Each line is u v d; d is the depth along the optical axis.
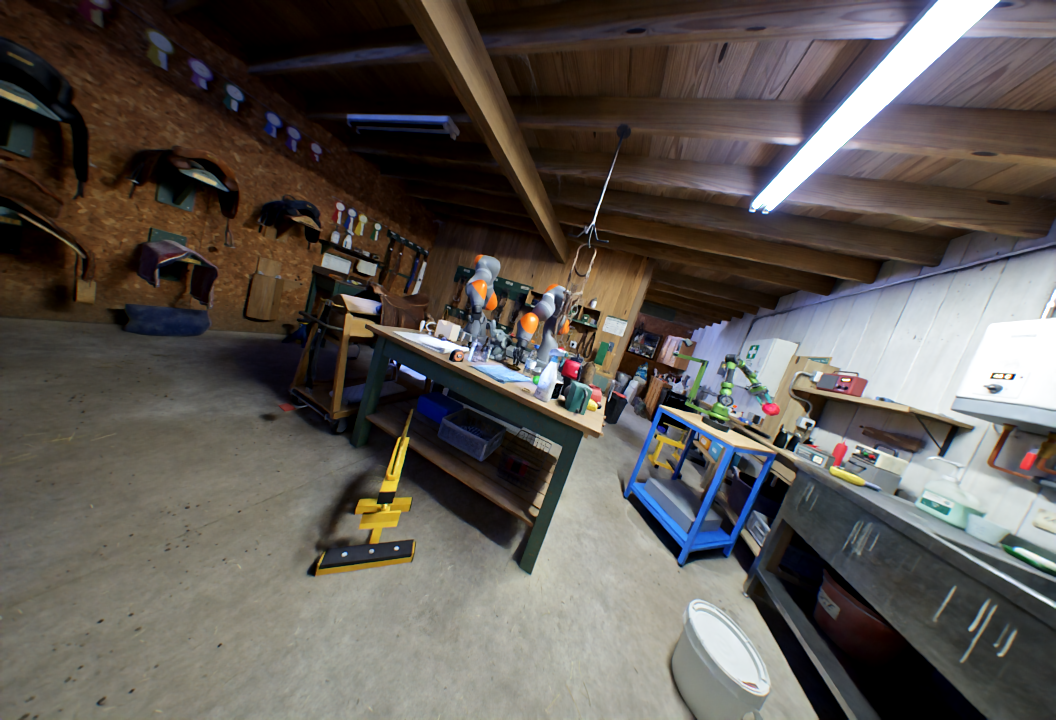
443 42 0.942
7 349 1.158
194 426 1.152
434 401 1.606
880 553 0.812
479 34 1.062
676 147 1.479
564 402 1.146
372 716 0.560
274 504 0.947
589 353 3.185
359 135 2.573
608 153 1.700
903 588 0.729
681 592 1.194
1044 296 1.000
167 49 1.529
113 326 1.681
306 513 0.958
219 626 0.606
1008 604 0.549
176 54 1.585
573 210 2.590
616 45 0.944
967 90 0.834
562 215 2.630
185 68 1.633
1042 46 0.689
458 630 0.773
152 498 0.814
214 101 1.787
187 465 0.965
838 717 0.867
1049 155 0.803
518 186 1.809
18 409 0.914
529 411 1.055
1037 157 0.814
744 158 1.395
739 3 0.787
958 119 0.880
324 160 2.495
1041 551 0.800
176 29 1.553
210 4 1.543
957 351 1.220
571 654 0.810
